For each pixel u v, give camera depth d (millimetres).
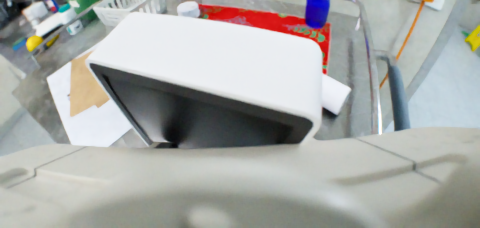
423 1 363
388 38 520
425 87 1319
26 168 55
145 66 74
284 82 65
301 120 61
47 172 53
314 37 425
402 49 488
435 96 1233
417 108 1213
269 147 73
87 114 368
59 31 563
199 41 80
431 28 406
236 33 81
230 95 65
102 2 611
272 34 79
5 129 1735
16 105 1777
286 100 60
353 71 341
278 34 79
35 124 1746
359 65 349
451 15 339
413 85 557
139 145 308
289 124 66
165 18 92
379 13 488
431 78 1365
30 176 53
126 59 78
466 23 1747
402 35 483
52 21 974
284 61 70
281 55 72
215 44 78
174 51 78
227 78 67
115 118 351
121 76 82
